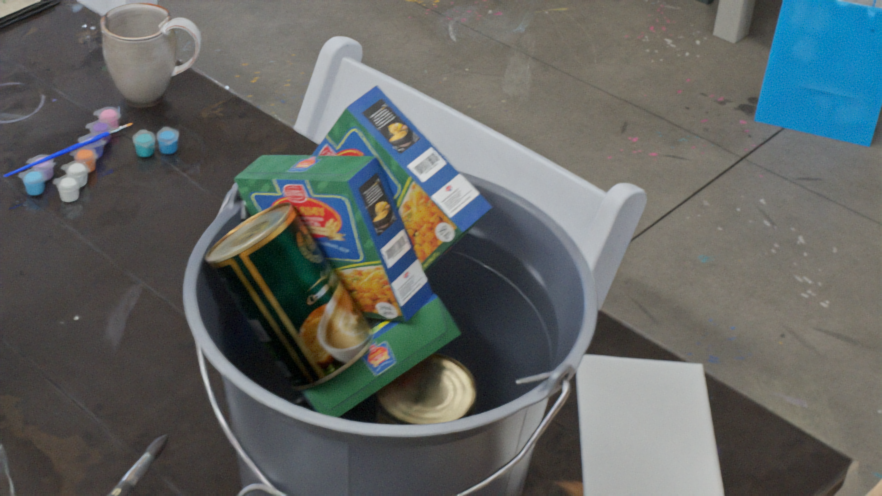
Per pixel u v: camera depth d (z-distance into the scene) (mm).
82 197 1588
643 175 2803
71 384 1359
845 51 2770
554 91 3048
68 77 1783
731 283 2545
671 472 1235
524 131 2938
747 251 2611
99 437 1303
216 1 3416
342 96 1792
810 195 2729
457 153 1689
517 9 3320
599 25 3247
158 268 1486
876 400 2309
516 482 1129
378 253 1099
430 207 1084
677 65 3103
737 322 2466
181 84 1758
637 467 1241
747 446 1258
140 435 1303
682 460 1245
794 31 2798
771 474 1232
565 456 1259
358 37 3257
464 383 1152
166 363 1375
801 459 1243
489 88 3068
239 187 1176
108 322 1424
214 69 3180
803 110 2866
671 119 2947
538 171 1610
